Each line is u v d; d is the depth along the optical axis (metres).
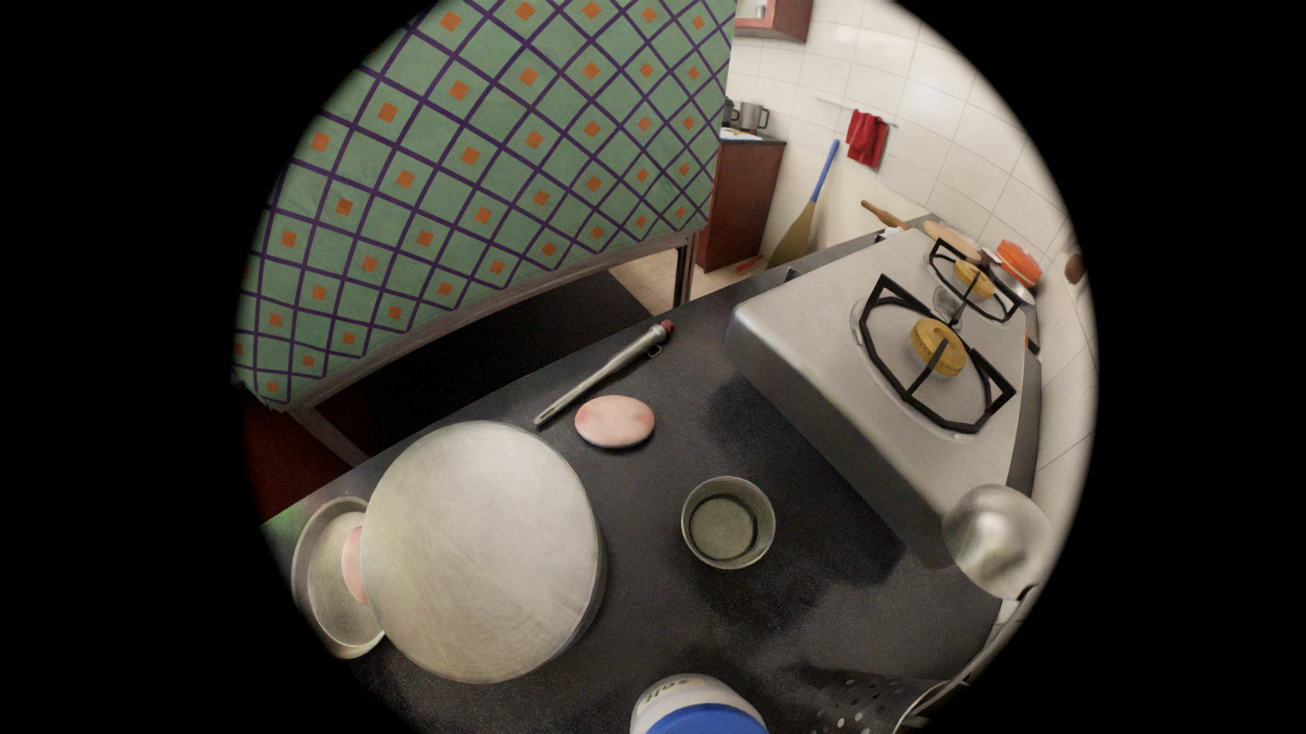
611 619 0.225
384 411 0.978
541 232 0.651
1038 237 0.722
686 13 0.427
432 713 0.140
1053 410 0.347
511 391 0.363
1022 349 0.330
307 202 0.292
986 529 0.104
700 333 0.441
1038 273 0.680
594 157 0.600
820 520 0.287
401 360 1.139
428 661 0.131
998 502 0.109
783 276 0.550
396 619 0.143
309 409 0.505
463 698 0.158
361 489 0.260
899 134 1.045
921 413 0.239
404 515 0.192
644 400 0.368
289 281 0.333
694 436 0.343
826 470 0.323
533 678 0.183
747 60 1.411
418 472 0.217
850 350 0.283
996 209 0.841
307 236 0.323
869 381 0.260
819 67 1.136
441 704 0.149
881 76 0.934
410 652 0.131
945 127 0.848
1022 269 0.710
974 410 0.244
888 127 1.068
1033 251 0.766
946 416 0.238
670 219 0.844
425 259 0.523
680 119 0.632
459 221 0.519
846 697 0.149
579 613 0.173
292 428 0.522
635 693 0.185
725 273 2.029
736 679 0.194
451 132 0.395
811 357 0.273
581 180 0.625
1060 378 0.370
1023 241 0.790
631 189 0.705
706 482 0.277
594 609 0.208
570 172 0.594
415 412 0.994
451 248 0.544
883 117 1.057
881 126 1.075
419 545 0.180
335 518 0.229
